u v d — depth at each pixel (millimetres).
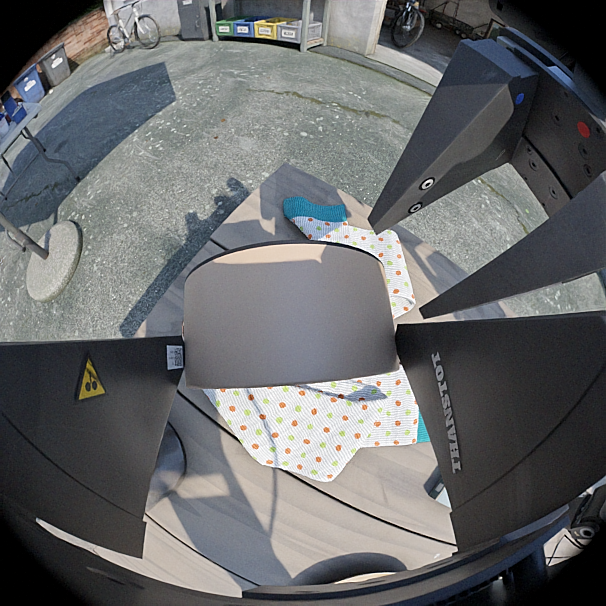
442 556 195
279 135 1348
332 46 1932
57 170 1291
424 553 198
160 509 205
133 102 1523
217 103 1459
